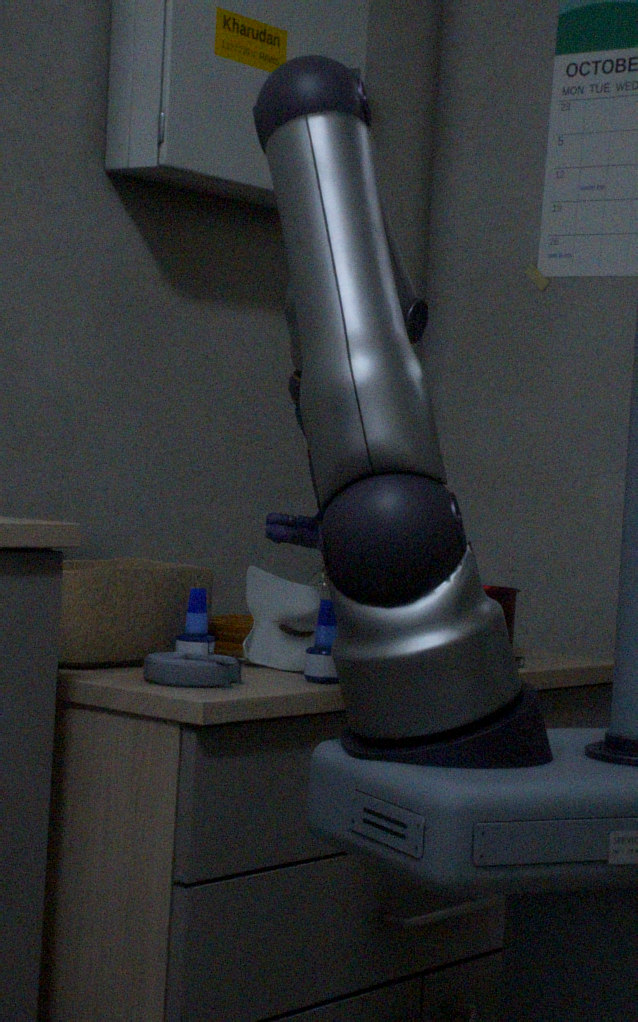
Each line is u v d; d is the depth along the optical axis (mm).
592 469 2355
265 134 1534
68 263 2009
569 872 1347
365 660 1397
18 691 1643
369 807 1388
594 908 1442
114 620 1853
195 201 2157
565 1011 1452
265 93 1530
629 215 2326
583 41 2371
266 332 2270
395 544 1378
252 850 1737
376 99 2409
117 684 1738
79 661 1831
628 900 1438
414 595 1402
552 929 1459
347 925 1859
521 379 2423
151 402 2121
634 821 1369
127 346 2086
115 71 2030
